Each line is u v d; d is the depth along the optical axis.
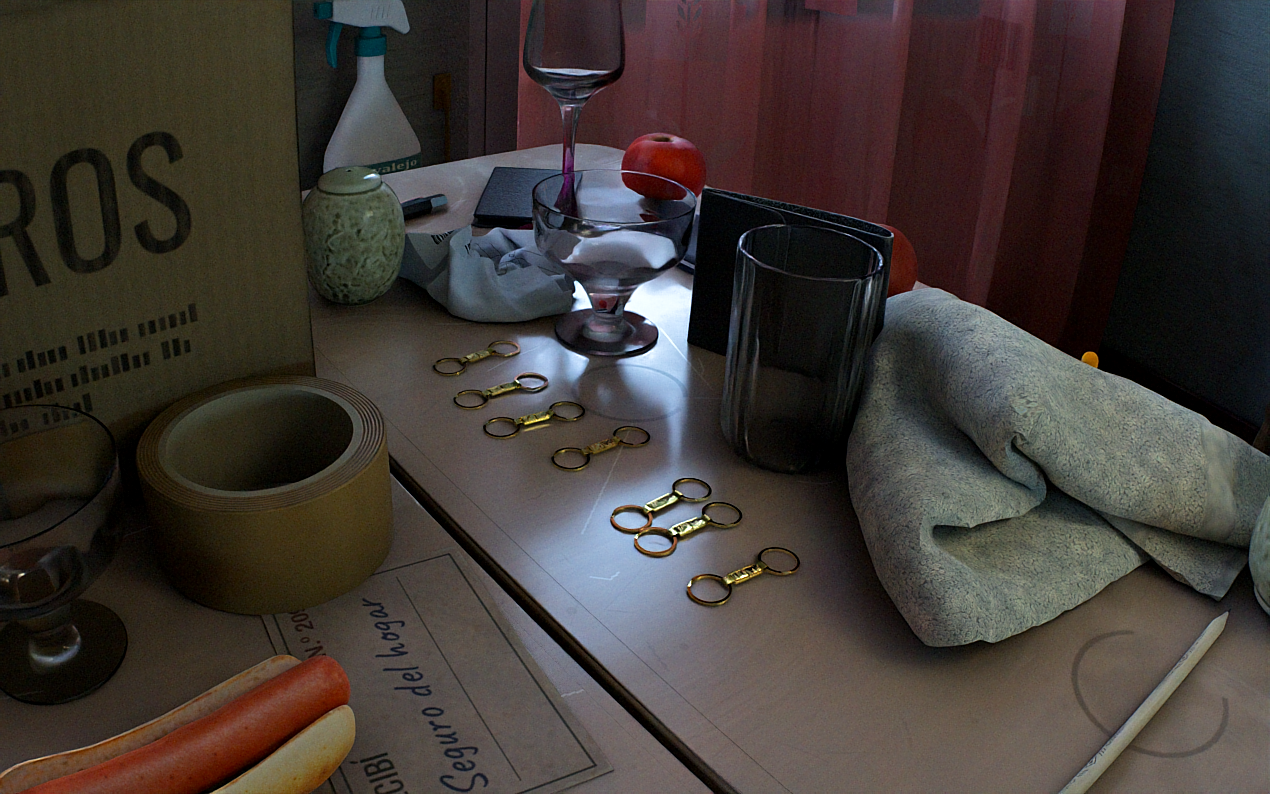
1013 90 1.393
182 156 0.373
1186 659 0.352
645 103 1.063
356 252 0.571
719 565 0.414
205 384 0.422
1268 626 0.376
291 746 0.280
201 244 0.394
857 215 1.291
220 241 0.399
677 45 1.022
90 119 0.342
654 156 0.725
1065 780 0.311
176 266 0.391
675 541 0.423
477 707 0.339
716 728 0.337
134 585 0.380
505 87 1.189
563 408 0.515
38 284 0.355
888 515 0.385
